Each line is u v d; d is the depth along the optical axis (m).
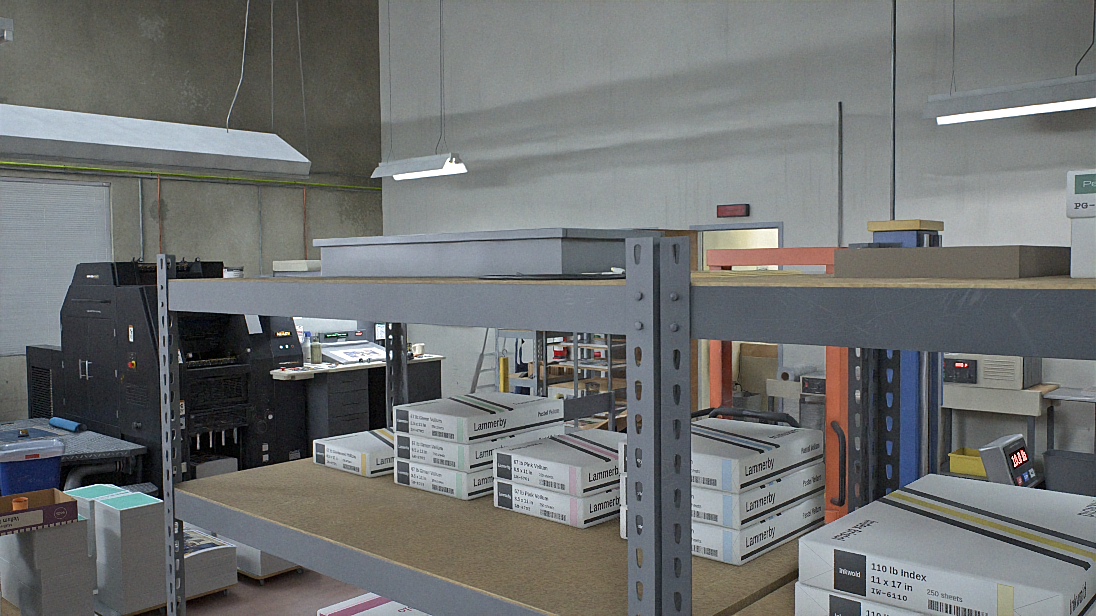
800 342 0.906
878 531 1.104
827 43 8.046
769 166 8.471
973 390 6.652
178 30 10.194
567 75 10.070
